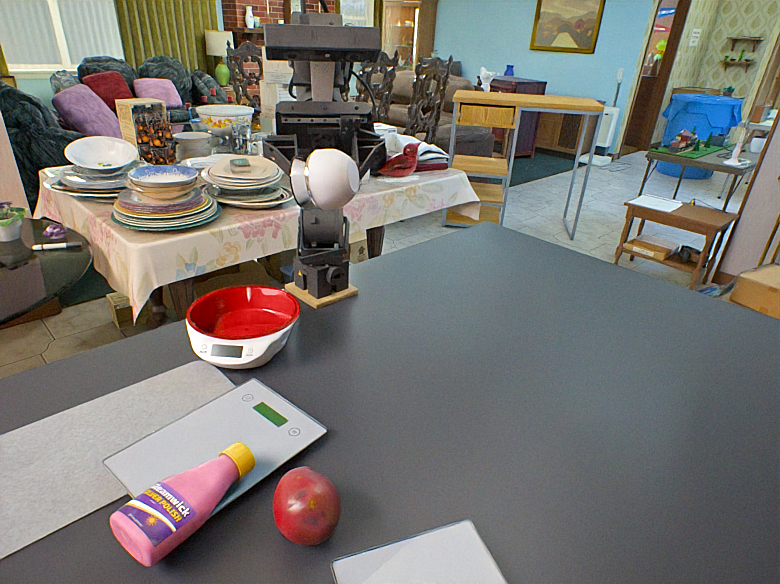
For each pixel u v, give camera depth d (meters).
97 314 2.668
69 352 2.362
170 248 1.662
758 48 7.028
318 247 1.087
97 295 2.847
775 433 0.772
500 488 0.652
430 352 0.918
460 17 7.644
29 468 0.644
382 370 0.863
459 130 4.492
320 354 0.896
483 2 7.308
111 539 0.565
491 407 0.791
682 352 0.959
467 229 1.501
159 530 0.509
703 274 3.505
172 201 1.758
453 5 7.673
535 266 1.284
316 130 0.608
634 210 3.273
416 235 3.913
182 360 0.862
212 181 1.939
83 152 2.024
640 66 6.206
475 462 0.689
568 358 0.923
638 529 0.609
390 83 4.332
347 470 0.666
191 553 0.554
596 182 5.608
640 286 1.208
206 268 1.772
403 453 0.697
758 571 0.570
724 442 0.749
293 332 0.956
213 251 1.771
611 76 6.348
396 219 2.334
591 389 0.845
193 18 6.583
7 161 2.283
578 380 0.865
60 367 0.831
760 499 0.659
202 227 1.759
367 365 0.874
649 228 4.312
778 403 0.837
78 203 1.921
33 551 0.549
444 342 0.950
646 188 5.473
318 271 1.023
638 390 0.849
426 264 1.263
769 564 0.578
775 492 0.671
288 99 2.792
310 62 0.573
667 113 6.049
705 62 7.496
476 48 7.596
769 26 6.885
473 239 1.431
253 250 1.883
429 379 0.847
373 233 2.834
